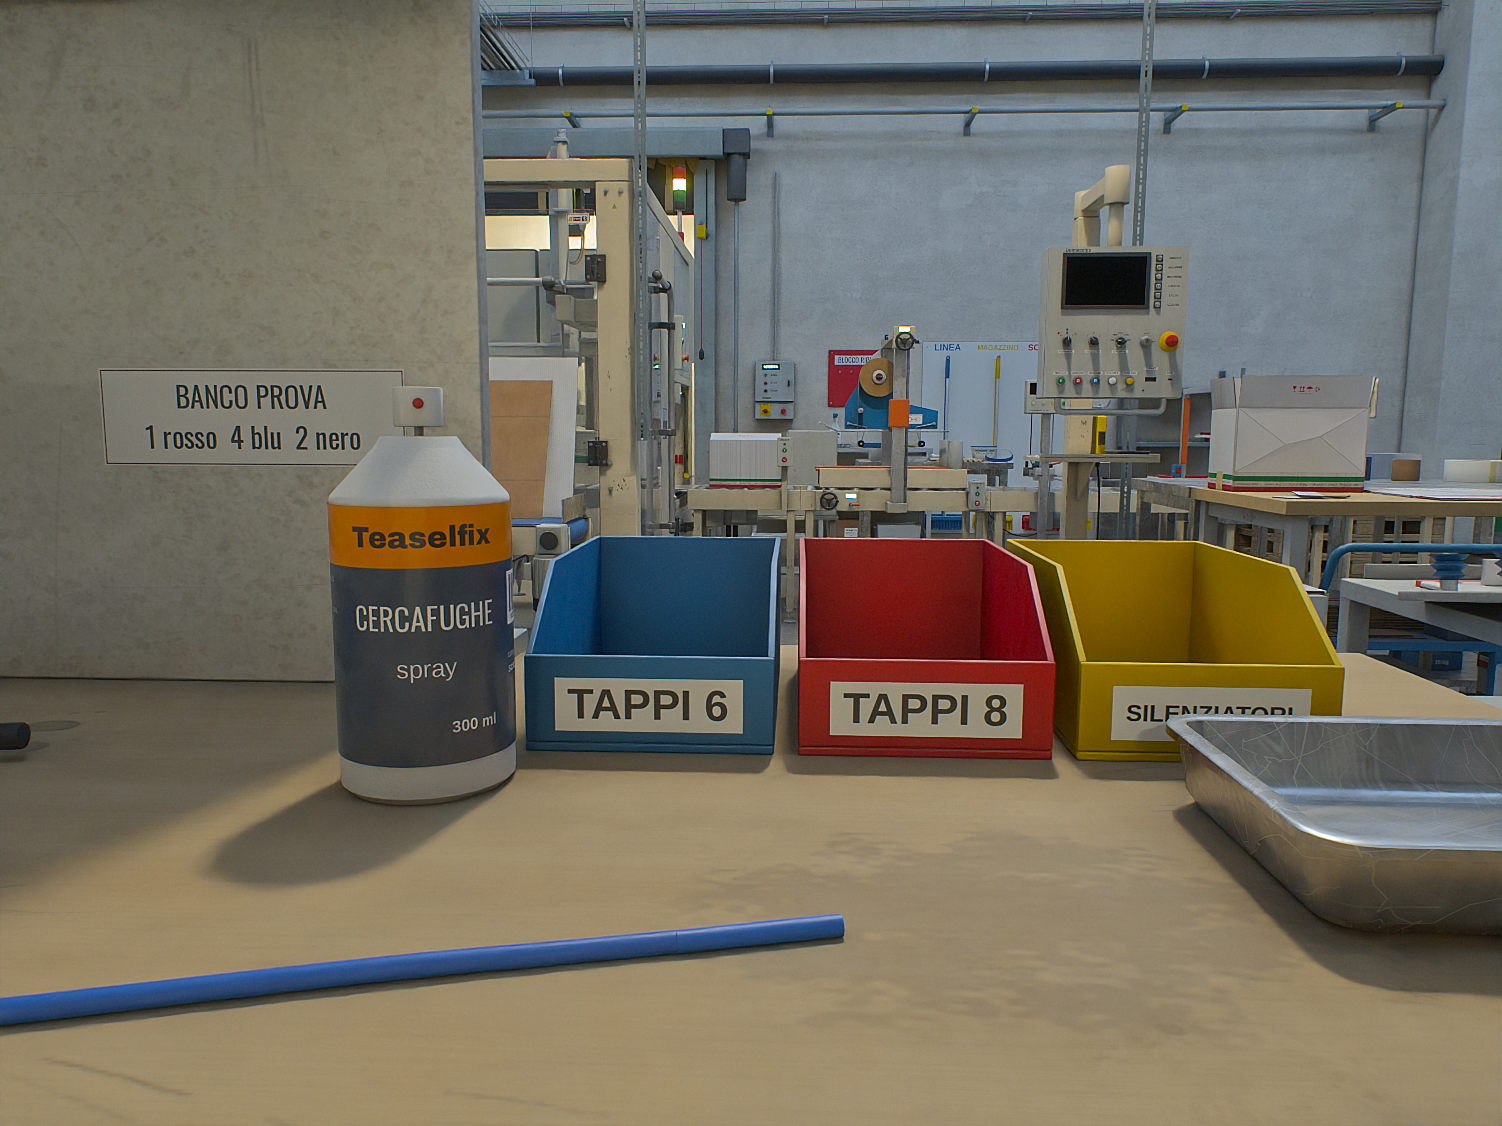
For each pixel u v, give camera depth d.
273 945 0.280
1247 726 0.393
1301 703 0.432
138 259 0.544
